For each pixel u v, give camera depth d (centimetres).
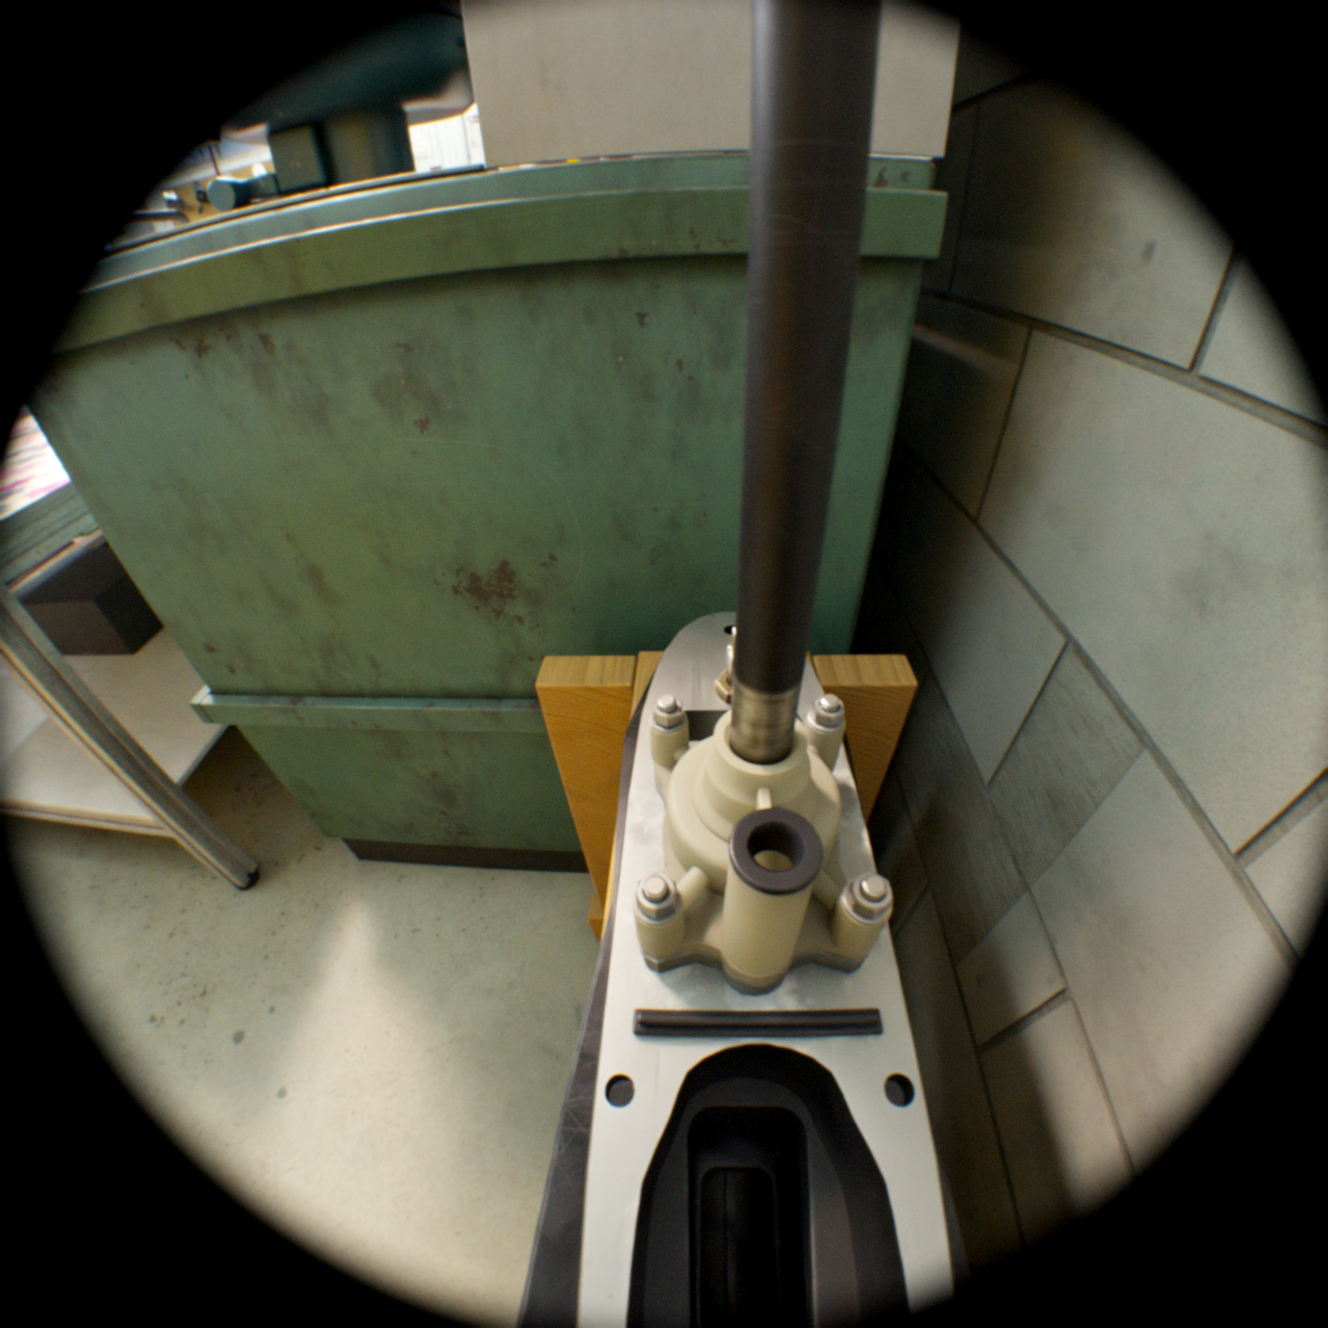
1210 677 26.9
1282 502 22.0
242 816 100.3
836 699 23.2
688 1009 19.0
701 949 19.3
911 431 72.2
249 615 55.4
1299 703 21.4
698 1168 26.2
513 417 41.4
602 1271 13.0
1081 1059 35.1
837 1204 18.6
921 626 71.0
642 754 28.7
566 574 50.9
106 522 47.7
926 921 66.8
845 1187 18.6
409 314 36.4
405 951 80.5
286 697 63.1
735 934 16.7
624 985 19.8
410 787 75.0
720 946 18.8
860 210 8.6
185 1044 67.2
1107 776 35.5
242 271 32.3
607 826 60.0
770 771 17.6
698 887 19.5
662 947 18.3
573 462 43.8
